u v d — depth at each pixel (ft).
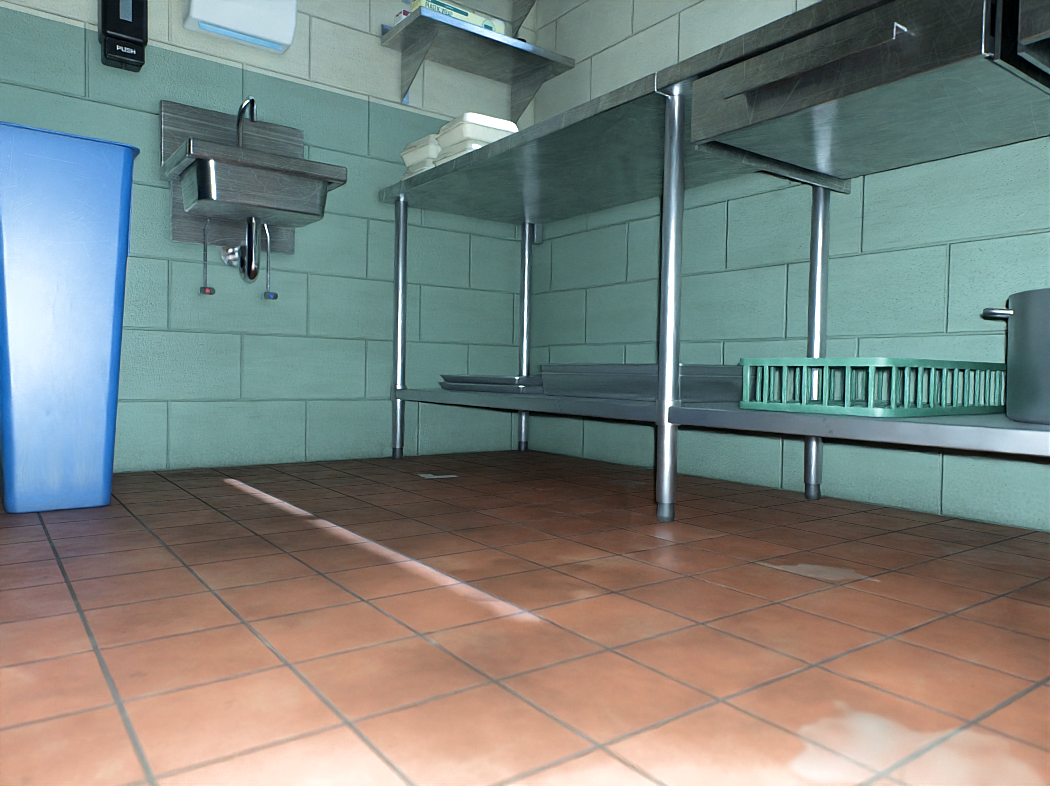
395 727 2.067
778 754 1.963
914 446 5.629
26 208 4.793
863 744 2.028
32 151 4.790
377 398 8.309
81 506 5.103
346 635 2.770
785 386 4.380
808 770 1.887
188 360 7.133
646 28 7.883
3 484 4.892
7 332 4.786
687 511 5.418
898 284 5.727
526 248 9.196
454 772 1.842
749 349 6.823
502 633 2.819
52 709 2.149
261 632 2.788
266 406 7.584
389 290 8.356
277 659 2.533
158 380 6.984
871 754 1.976
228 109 7.283
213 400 7.278
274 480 6.539
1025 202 5.046
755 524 4.992
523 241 9.209
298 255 7.732
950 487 5.423
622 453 8.163
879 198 5.849
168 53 6.957
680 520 5.077
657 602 3.240
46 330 4.906
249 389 7.478
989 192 5.222
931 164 5.536
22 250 4.798
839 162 5.135
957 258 5.388
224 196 6.256
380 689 2.309
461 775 1.829
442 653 2.610
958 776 1.879
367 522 4.815
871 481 5.896
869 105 4.061
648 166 6.627
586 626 2.915
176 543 4.161
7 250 4.752
